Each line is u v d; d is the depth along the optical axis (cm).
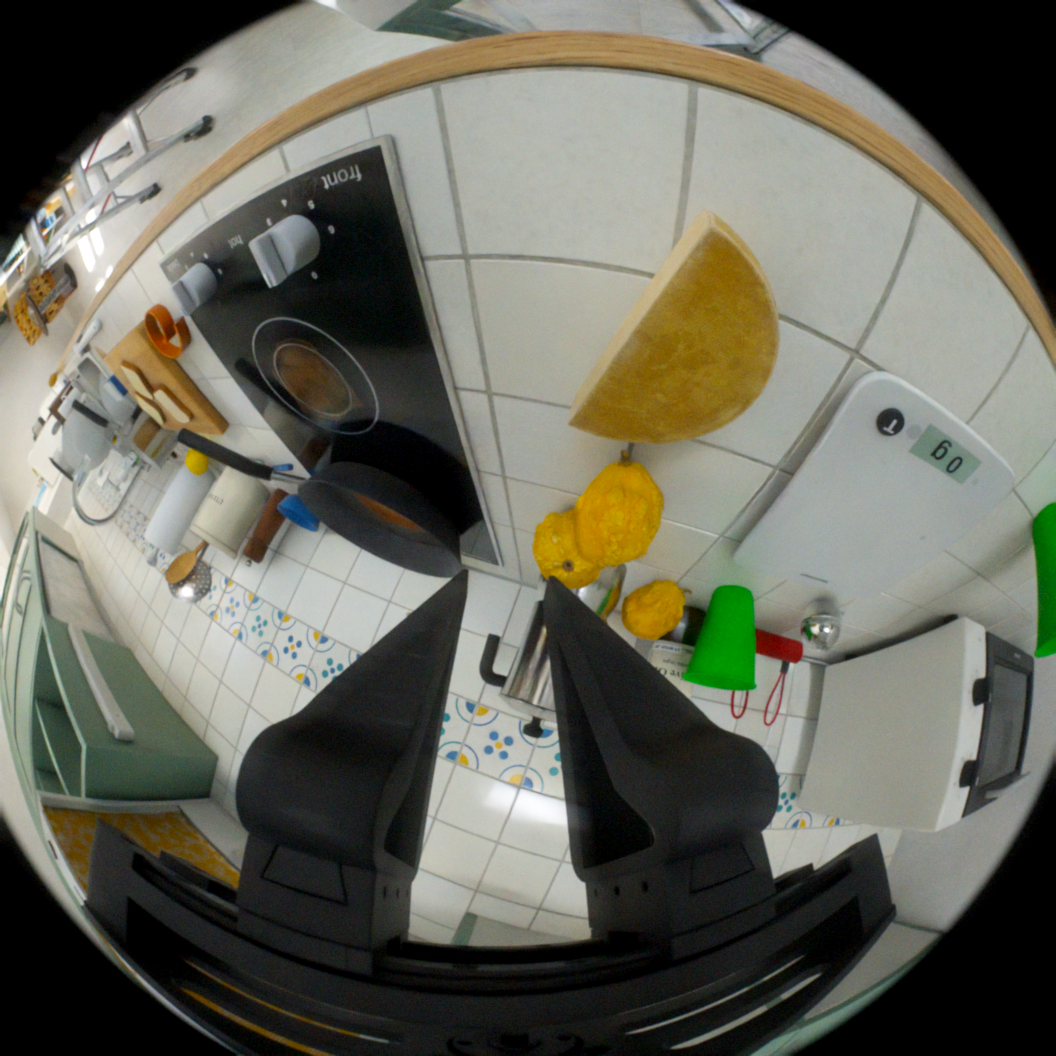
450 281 16.2
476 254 14.4
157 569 66.4
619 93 5.2
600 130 7.1
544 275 14.5
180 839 25.0
